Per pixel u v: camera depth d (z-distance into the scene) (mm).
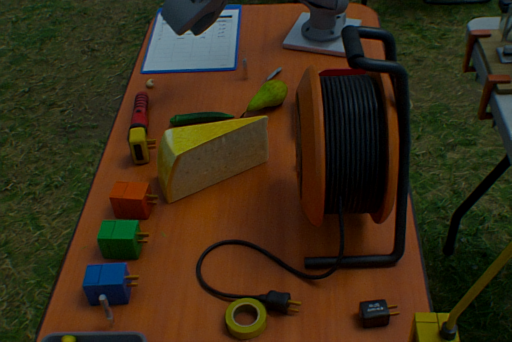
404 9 3075
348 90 902
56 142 2456
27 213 2171
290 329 916
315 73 905
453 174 2191
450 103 2493
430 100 2516
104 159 1226
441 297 1814
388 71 825
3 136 2505
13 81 2800
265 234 1056
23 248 2051
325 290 964
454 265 1897
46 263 1998
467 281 1851
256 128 1124
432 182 2168
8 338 1797
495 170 1682
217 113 1283
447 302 1800
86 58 2909
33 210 2181
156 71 1444
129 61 2867
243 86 1384
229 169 1152
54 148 2404
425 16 3008
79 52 2952
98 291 942
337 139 870
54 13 3233
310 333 909
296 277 986
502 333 1716
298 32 1512
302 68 1423
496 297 1803
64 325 944
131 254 1023
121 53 2923
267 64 1444
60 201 2191
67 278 1011
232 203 1116
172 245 1050
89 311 961
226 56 1472
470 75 2610
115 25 3126
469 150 2279
